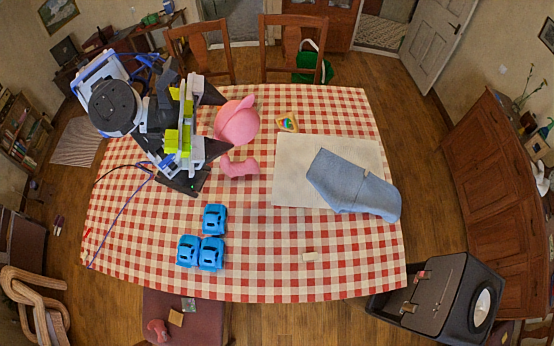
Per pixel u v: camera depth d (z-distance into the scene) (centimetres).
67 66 169.7
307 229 62.2
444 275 43.5
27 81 107.7
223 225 59.5
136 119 22.2
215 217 58.0
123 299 105.1
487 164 97.4
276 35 226.9
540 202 45.9
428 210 140.9
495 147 88.4
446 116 183.3
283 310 111.6
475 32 104.8
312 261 57.7
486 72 109.4
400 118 184.9
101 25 156.5
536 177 51.3
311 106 85.4
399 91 205.2
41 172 152.1
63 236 119.9
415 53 201.5
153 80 213.5
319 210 65.0
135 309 103.1
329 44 204.9
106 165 71.9
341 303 113.0
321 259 58.0
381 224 62.6
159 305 71.6
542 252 37.0
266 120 81.5
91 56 169.1
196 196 65.6
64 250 113.6
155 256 56.5
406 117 186.2
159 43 215.2
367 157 74.2
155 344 64.2
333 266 56.9
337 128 80.2
